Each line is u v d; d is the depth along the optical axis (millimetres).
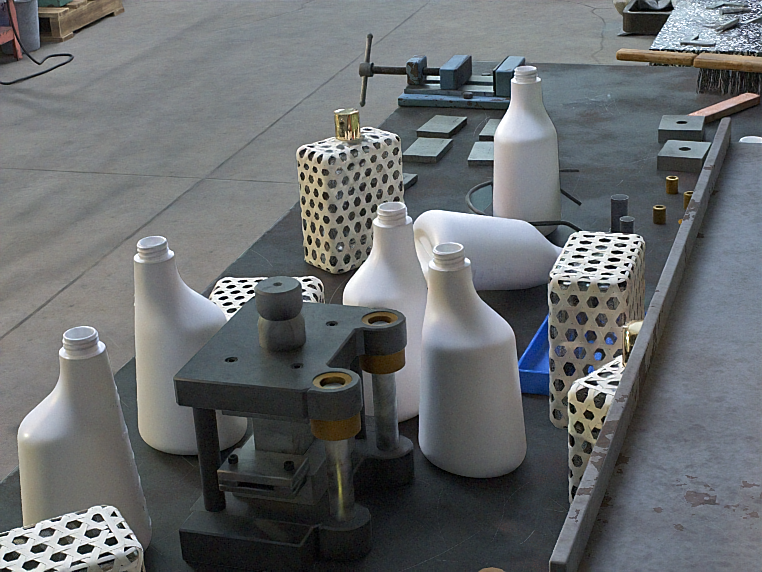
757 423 593
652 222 1831
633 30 3157
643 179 1978
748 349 655
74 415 1135
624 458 574
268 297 1182
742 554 509
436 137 2194
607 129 2188
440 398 1267
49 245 4301
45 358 3593
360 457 1277
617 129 2185
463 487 1280
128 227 4401
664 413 606
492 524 1223
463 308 1253
